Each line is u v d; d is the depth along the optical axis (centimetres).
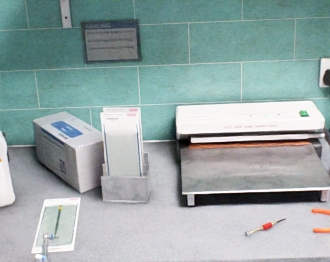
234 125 156.5
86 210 142.1
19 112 174.4
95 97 172.4
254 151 156.7
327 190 138.8
